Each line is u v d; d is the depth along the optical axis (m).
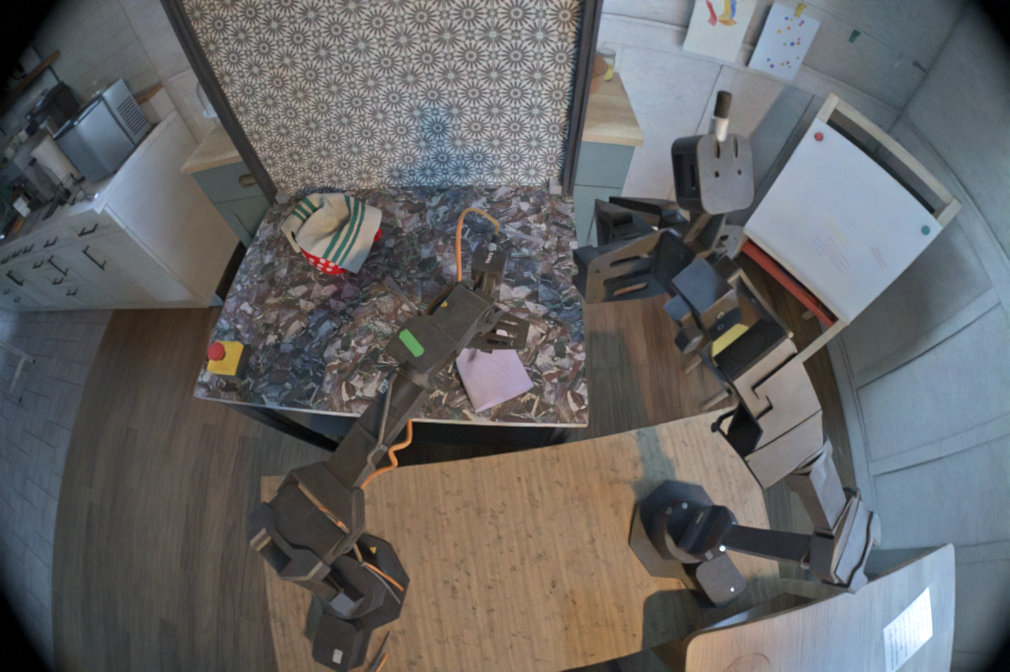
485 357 0.623
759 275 1.753
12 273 1.017
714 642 0.470
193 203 1.301
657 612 0.600
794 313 1.654
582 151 0.955
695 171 0.184
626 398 1.453
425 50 0.571
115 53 0.685
